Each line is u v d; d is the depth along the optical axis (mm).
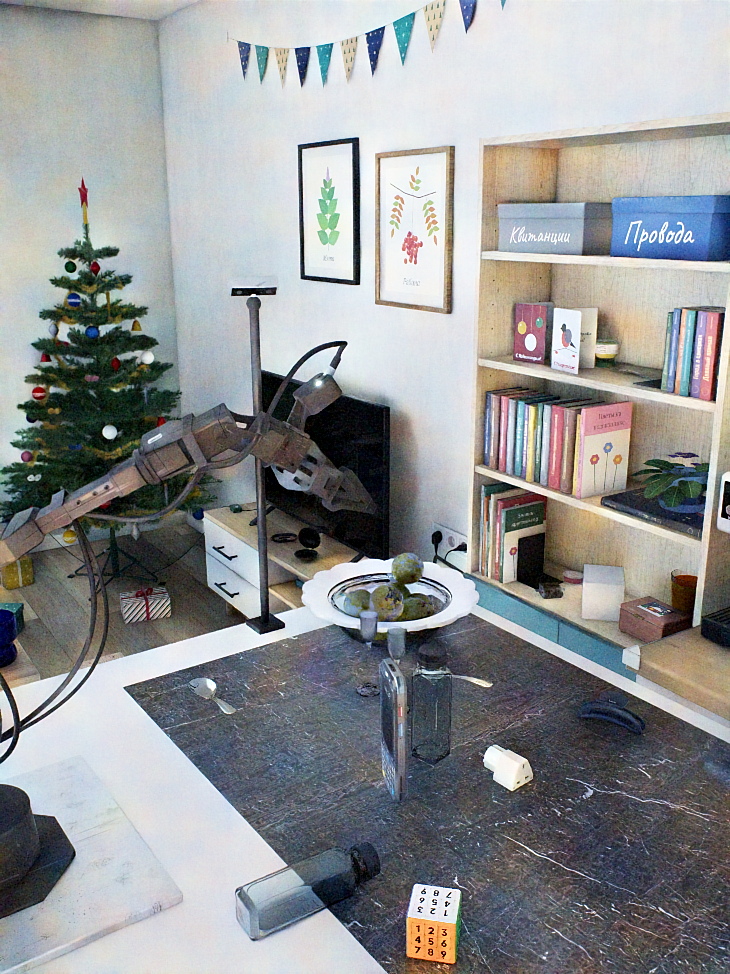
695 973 1019
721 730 1502
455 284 2984
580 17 2392
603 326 2437
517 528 2560
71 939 1055
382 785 1357
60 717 1548
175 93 4572
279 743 1465
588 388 2516
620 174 2313
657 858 1201
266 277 1693
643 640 2210
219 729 1506
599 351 2314
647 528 2087
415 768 1398
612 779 1369
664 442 2328
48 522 1044
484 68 2718
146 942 1068
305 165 3626
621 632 2277
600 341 2343
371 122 3232
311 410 1089
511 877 1168
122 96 4607
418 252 3104
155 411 4073
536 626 2425
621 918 1099
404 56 3008
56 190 4539
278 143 3798
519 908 1115
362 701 1591
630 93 2298
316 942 1067
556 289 2558
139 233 4812
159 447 1045
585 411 2208
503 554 2555
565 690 1625
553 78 2501
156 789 1353
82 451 3995
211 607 4192
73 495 1063
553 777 1374
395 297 3256
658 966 1029
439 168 2944
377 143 3221
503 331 2518
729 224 1887
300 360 1041
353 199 3362
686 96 2167
